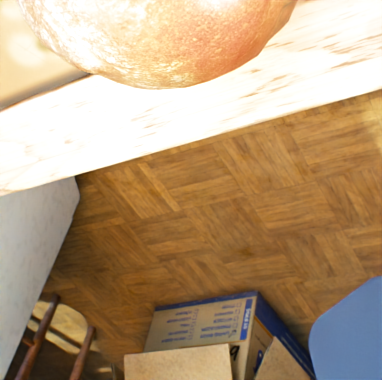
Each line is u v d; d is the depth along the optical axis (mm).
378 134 1098
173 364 1449
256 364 1447
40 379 2294
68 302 1799
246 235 1391
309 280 1470
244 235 1393
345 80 244
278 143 1164
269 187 1259
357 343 106
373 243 1322
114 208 1418
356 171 1176
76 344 2000
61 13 177
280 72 248
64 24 181
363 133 1103
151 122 283
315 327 117
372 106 1055
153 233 1458
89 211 1446
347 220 1284
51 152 313
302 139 1144
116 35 175
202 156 1232
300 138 1143
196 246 1462
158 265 1555
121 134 293
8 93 290
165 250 1500
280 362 1443
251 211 1326
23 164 325
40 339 1678
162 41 176
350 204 1247
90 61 191
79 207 1443
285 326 1633
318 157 1169
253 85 256
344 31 228
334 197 1241
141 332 1843
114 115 285
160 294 1658
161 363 1468
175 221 1407
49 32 189
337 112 1081
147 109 278
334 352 110
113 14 169
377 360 101
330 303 1524
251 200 1300
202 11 170
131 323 1814
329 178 1205
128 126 288
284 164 1202
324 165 1182
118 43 178
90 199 1411
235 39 183
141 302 1710
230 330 1502
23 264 1086
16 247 1053
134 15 169
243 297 1553
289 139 1151
